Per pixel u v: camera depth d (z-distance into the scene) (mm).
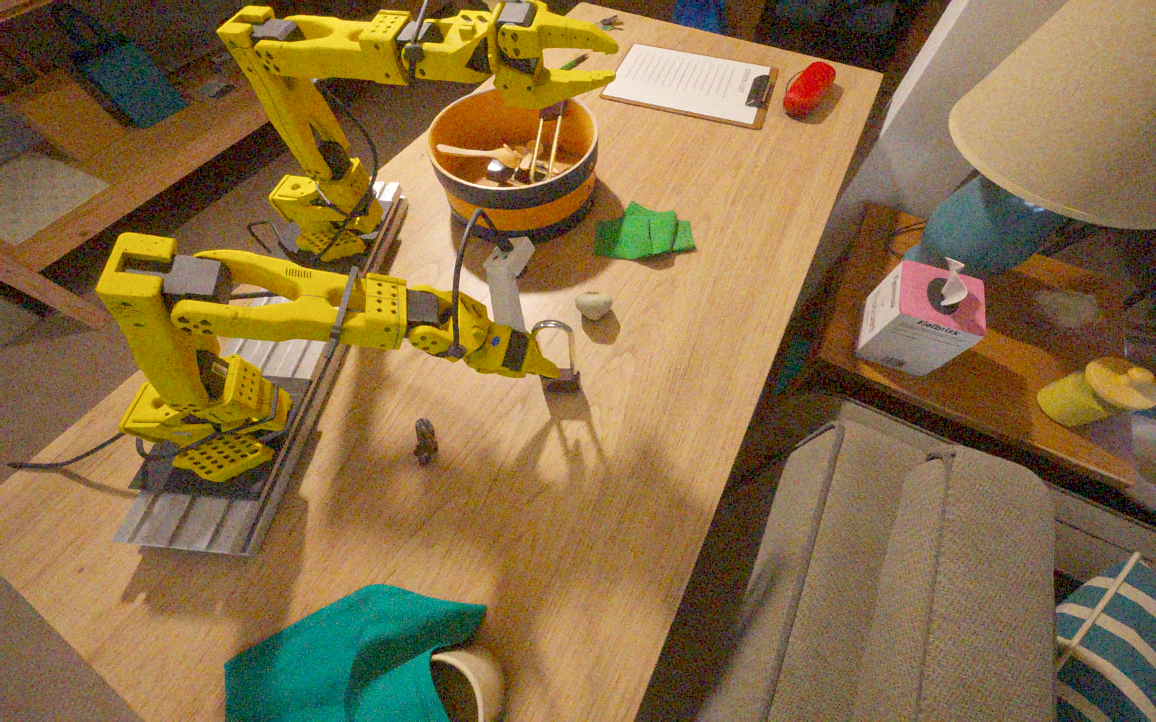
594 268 600
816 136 742
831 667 331
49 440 1275
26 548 428
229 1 1833
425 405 500
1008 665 279
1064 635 443
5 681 985
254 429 414
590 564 414
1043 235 609
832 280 1010
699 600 604
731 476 872
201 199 1796
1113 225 483
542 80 351
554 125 689
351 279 301
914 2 2169
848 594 355
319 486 455
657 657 377
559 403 499
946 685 279
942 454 382
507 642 384
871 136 908
